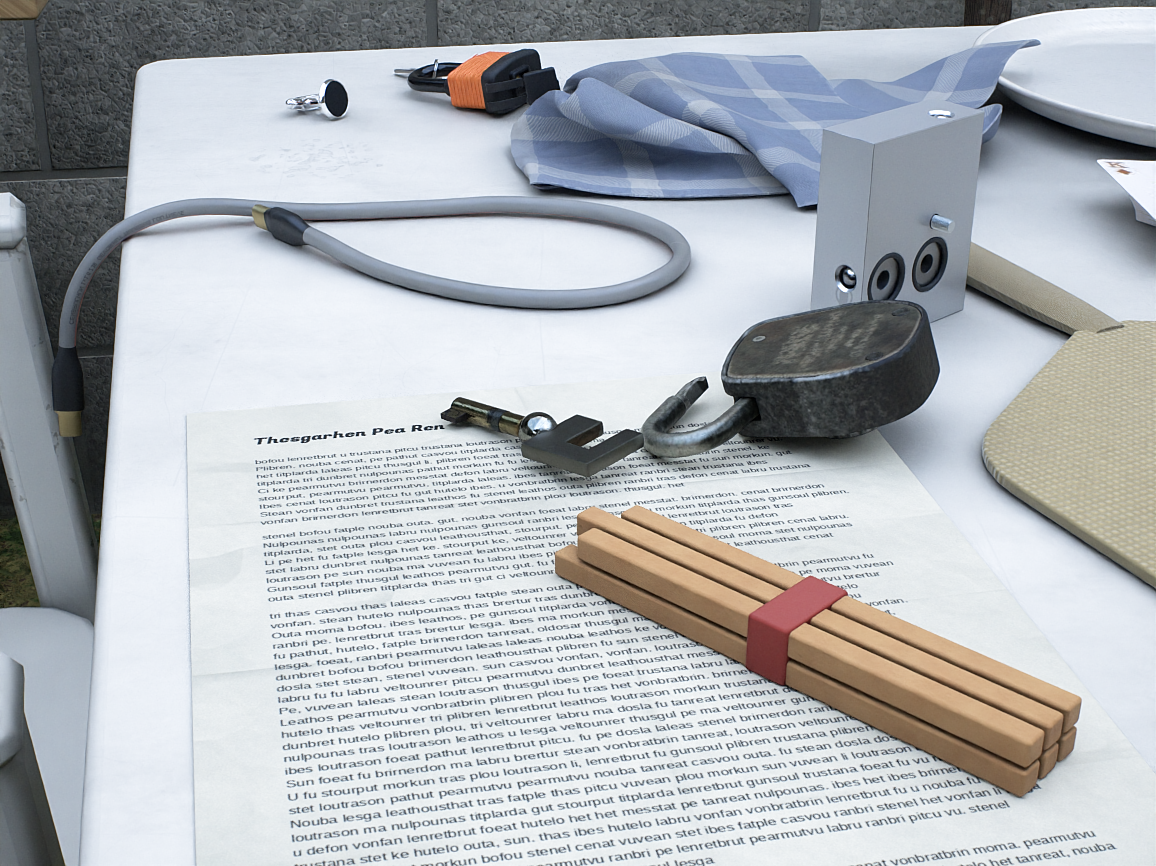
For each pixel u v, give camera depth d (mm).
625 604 448
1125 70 908
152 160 787
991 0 1766
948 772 389
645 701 413
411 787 383
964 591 459
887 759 393
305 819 372
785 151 746
